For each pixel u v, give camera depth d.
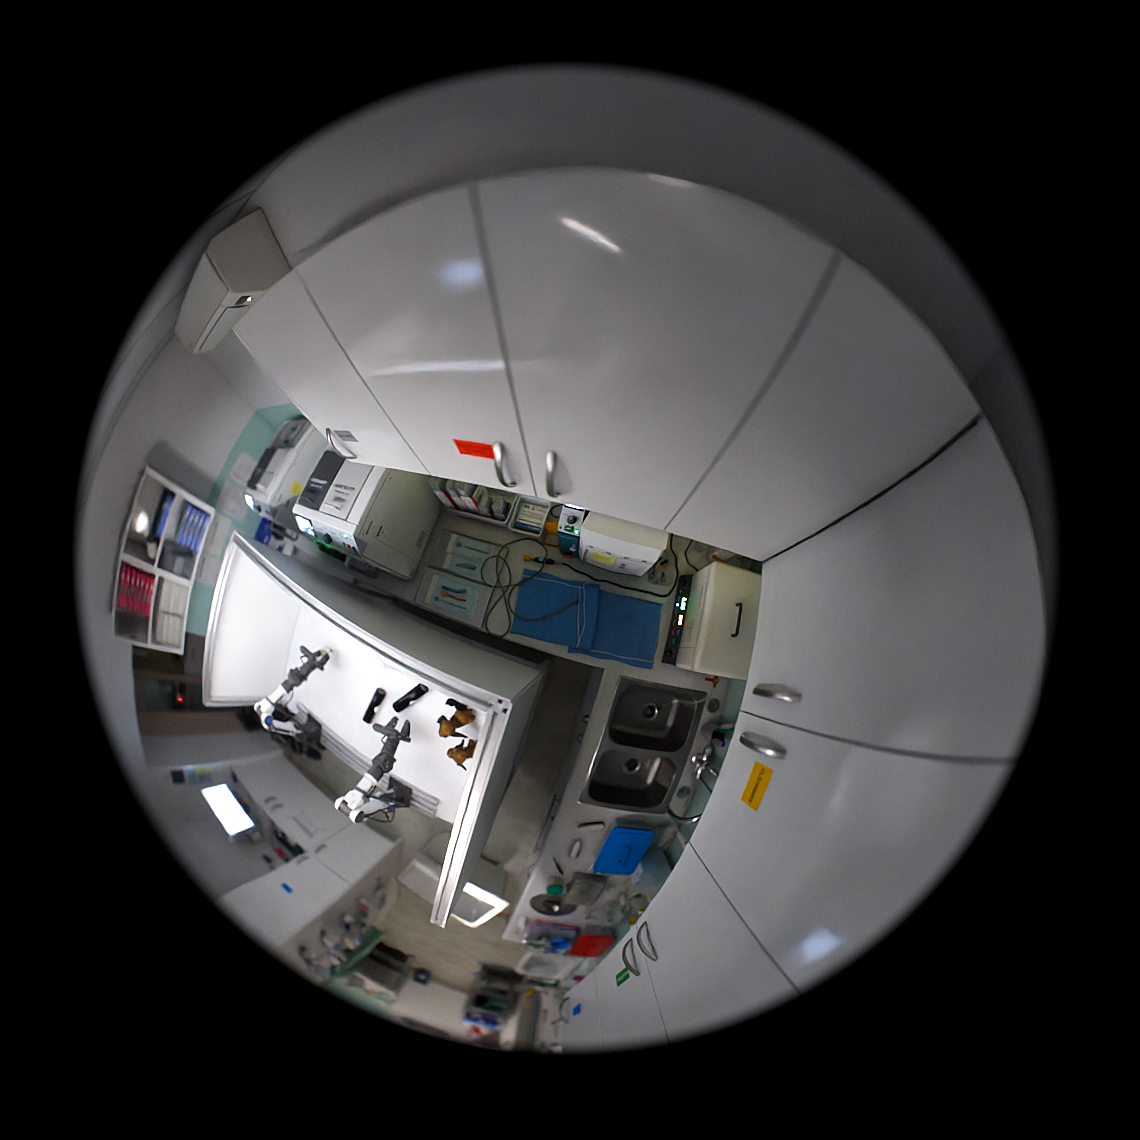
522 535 1.273
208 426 0.611
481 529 1.286
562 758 1.720
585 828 0.849
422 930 0.865
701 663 0.823
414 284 0.186
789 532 0.442
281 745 1.480
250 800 0.641
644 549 0.886
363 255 0.131
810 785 0.216
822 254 0.061
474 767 0.459
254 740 1.211
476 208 0.106
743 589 0.890
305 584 0.647
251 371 0.605
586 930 0.574
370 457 0.654
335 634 1.108
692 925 0.176
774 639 0.469
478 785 0.446
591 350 0.258
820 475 0.286
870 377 0.128
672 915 0.239
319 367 0.313
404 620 1.004
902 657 0.159
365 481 0.826
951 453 0.093
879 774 0.116
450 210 0.103
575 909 0.671
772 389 0.216
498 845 1.454
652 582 1.201
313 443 1.020
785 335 0.154
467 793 0.439
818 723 0.267
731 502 0.436
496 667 0.815
